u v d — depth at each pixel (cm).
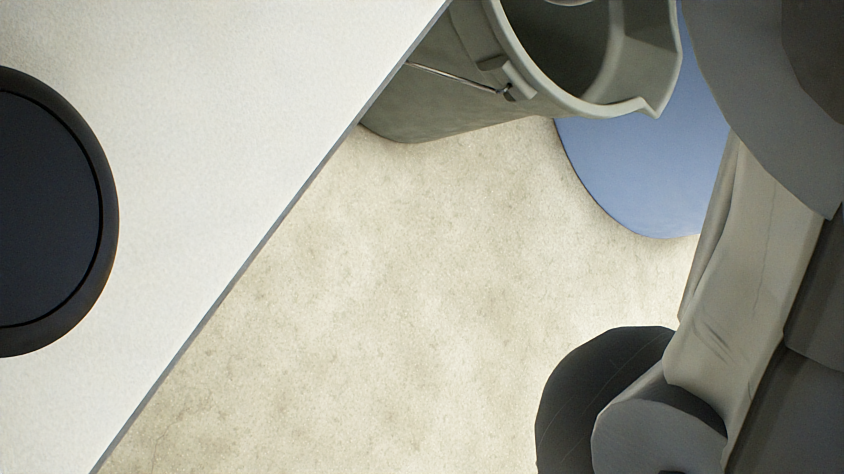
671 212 177.3
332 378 146.3
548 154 174.9
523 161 171.2
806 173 5.0
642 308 187.3
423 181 158.2
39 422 27.5
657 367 7.2
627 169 173.0
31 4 27.9
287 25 33.0
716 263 6.3
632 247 186.6
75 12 28.7
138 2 29.9
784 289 5.8
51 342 26.1
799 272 5.5
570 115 138.9
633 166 172.1
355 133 150.9
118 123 29.4
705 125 161.2
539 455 10.7
